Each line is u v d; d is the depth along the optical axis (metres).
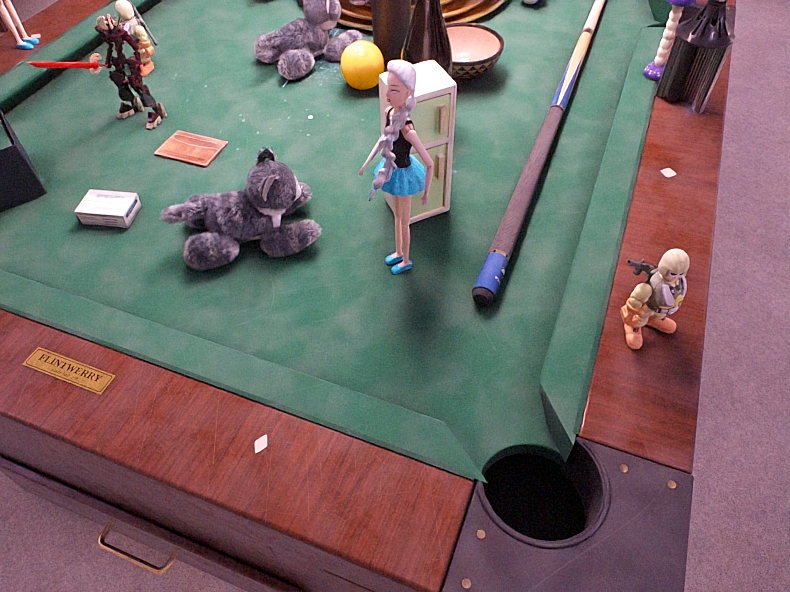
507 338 0.750
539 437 0.664
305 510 0.574
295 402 0.649
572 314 0.719
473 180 0.943
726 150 2.195
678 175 0.875
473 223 0.881
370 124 1.042
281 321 0.773
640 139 0.931
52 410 0.648
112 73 0.997
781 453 1.453
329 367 0.727
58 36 1.170
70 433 0.631
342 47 1.162
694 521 1.355
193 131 1.039
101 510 0.894
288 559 0.721
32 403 0.654
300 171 0.965
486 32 1.125
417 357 0.734
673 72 0.971
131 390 0.662
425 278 0.815
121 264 0.842
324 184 0.943
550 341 0.699
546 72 1.137
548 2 1.316
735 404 1.539
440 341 0.749
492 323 0.765
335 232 0.875
